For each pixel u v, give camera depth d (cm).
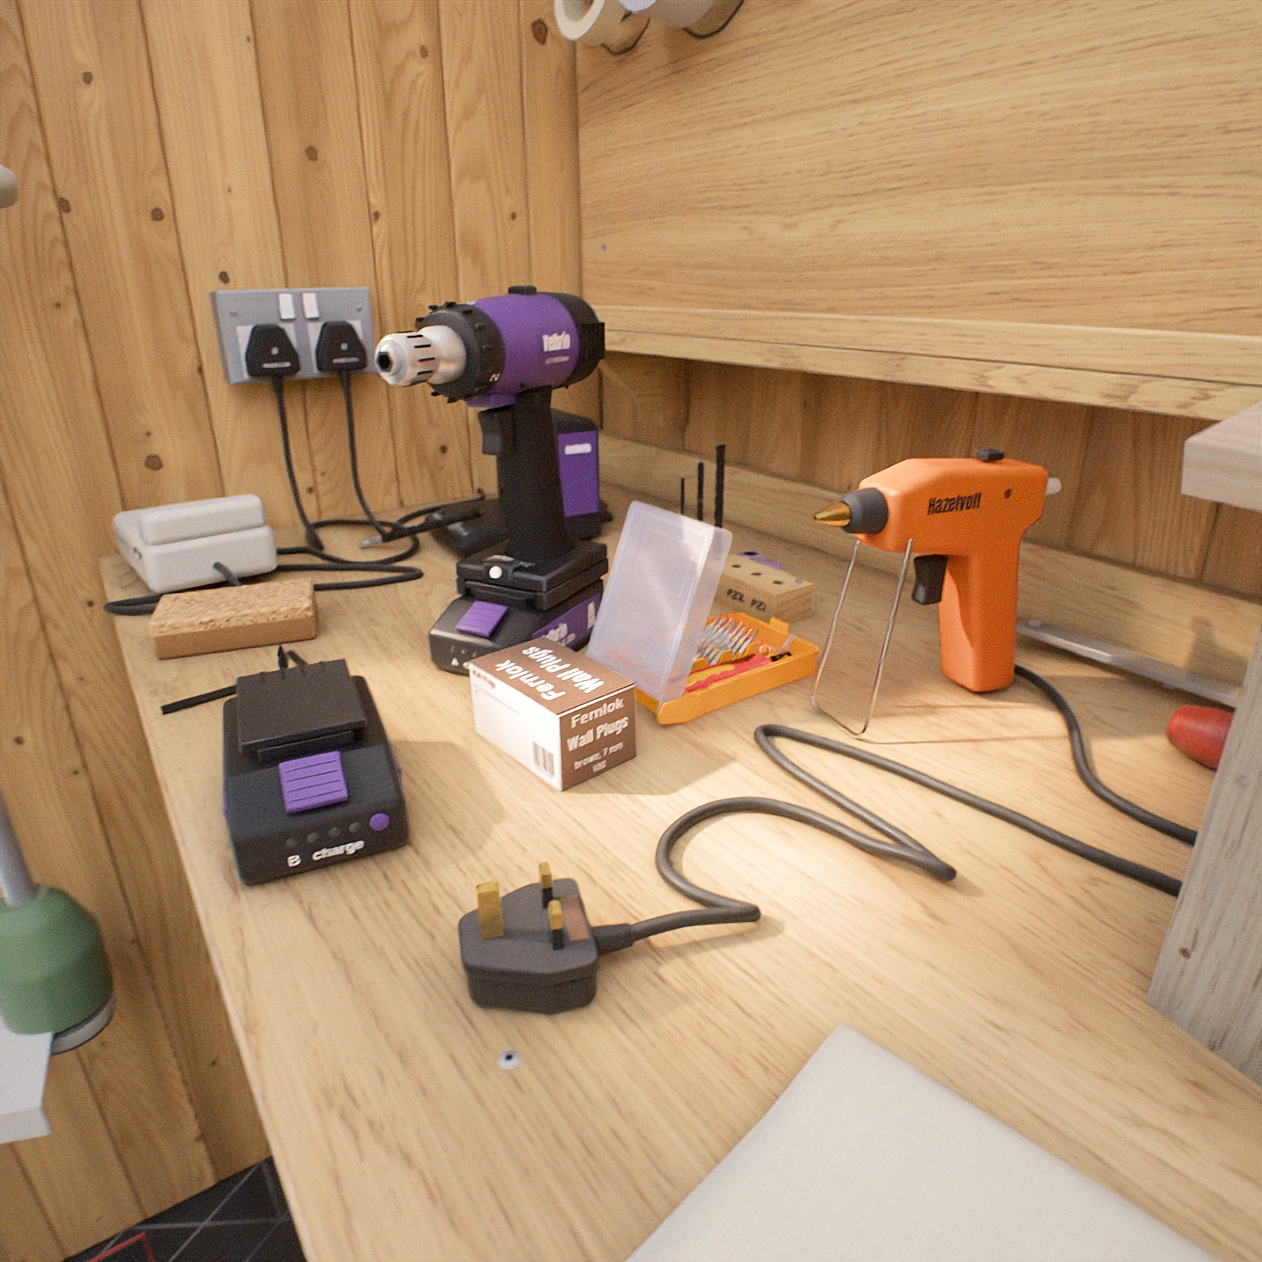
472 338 48.0
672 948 34.2
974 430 69.2
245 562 74.1
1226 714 45.3
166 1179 111.4
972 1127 25.5
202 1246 108.7
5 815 73.6
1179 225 50.2
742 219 80.3
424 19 87.0
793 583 66.6
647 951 34.1
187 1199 114.6
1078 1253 22.0
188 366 84.5
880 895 37.0
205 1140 113.5
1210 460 22.1
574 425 82.4
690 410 99.1
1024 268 58.9
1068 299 56.8
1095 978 32.3
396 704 54.3
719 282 84.9
